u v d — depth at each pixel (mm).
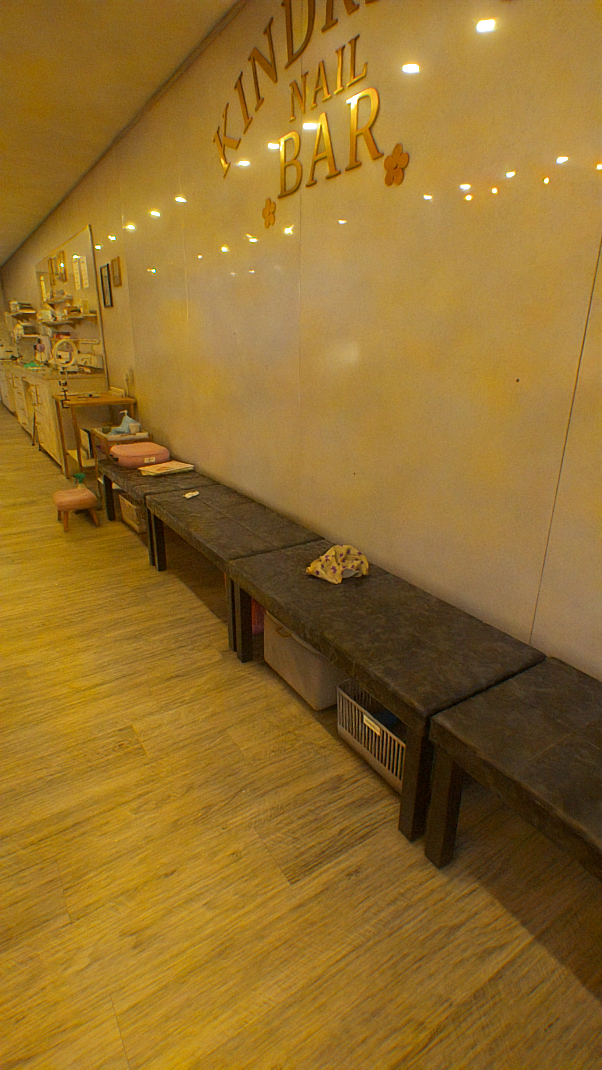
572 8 1130
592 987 1067
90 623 2415
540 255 1284
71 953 1121
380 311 1777
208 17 2224
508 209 1332
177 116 2780
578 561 1342
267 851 1346
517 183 1301
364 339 1868
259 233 2317
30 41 2411
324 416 2153
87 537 3452
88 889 1251
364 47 1631
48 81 2788
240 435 2826
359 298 1852
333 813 1455
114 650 2207
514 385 1406
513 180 1308
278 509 2618
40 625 2396
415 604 1688
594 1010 1030
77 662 2125
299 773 1588
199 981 1074
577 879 1281
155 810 1461
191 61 2544
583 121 1152
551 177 1230
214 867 1305
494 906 1219
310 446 2278
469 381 1525
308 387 2212
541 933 1164
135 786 1539
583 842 914
